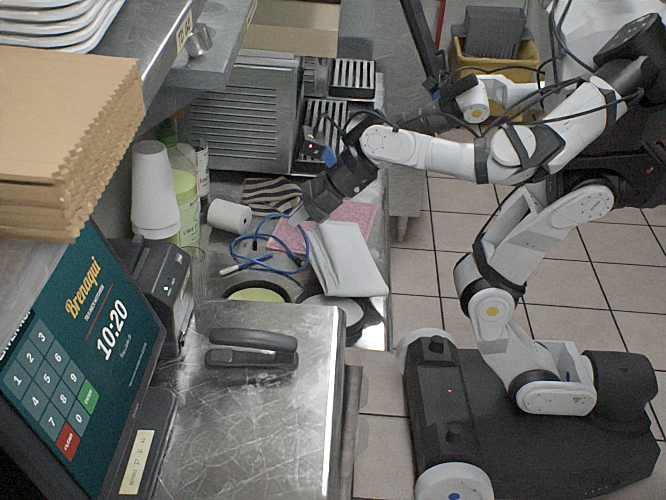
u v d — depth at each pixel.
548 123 1.422
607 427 2.167
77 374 0.941
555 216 1.772
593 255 3.200
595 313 2.887
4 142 0.464
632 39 1.377
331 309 1.381
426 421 2.135
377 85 2.589
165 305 1.183
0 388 0.814
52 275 0.947
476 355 2.401
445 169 1.492
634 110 1.600
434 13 4.257
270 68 1.856
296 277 1.688
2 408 0.814
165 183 1.488
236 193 1.966
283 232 1.823
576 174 1.771
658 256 3.221
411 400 2.303
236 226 1.773
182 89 1.285
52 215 0.451
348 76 2.573
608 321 2.854
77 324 0.967
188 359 1.257
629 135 1.646
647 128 1.635
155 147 1.478
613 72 1.398
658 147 1.838
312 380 1.232
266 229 1.837
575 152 1.425
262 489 1.059
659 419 2.471
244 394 1.200
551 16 1.595
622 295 2.987
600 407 2.155
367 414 2.405
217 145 1.979
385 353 1.515
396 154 1.491
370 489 2.177
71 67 0.560
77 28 0.625
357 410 1.655
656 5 1.519
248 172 2.058
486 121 4.211
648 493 2.238
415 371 2.302
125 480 1.030
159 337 1.158
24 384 0.849
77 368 0.944
